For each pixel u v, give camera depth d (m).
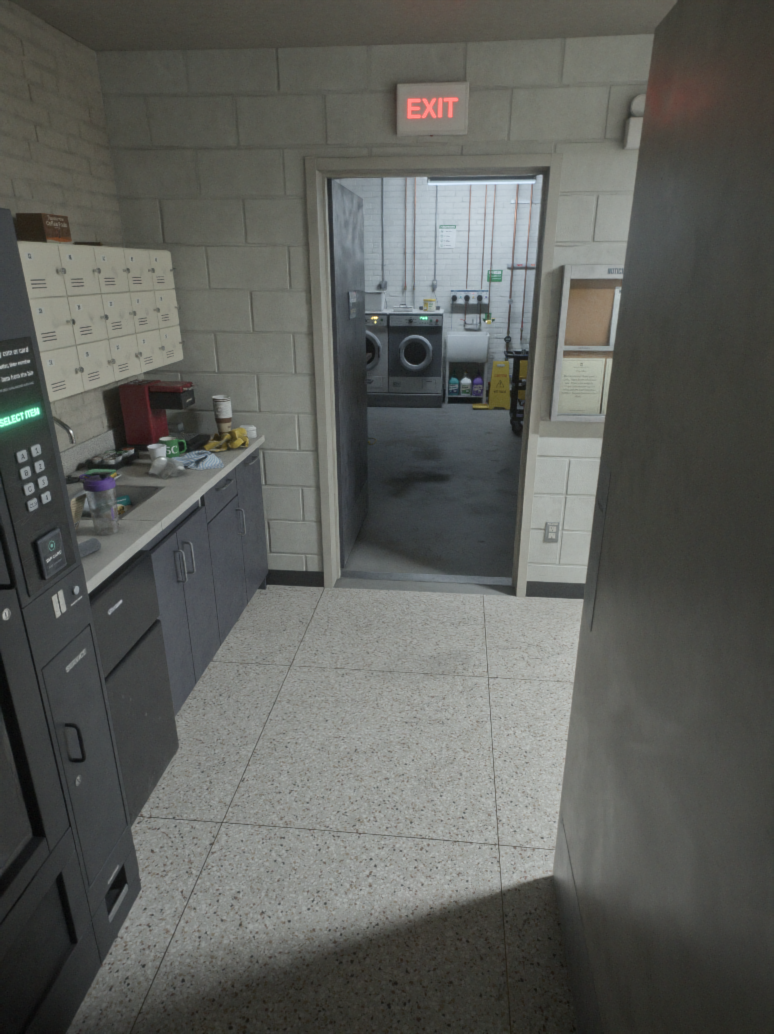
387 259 8.799
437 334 8.268
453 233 8.594
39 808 1.407
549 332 3.142
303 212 3.059
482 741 2.546
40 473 1.356
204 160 3.024
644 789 1.111
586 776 1.558
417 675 2.955
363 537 4.466
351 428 4.062
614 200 2.915
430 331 8.263
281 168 3.006
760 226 0.757
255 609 3.526
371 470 5.944
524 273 8.686
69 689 1.494
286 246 3.125
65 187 2.728
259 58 2.858
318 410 3.381
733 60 0.857
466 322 8.981
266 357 3.323
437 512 4.922
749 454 0.759
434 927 1.838
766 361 0.727
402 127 2.851
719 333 0.859
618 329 1.392
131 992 1.684
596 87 2.774
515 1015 1.630
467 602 3.598
